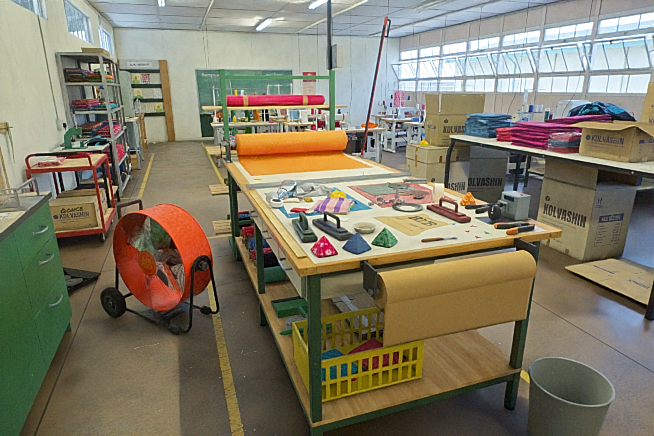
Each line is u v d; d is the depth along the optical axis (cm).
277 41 1248.5
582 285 324.0
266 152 337.6
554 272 346.9
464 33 1070.1
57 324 235.3
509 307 154.8
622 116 502.8
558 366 182.8
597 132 307.8
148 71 1154.5
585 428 159.1
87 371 228.8
